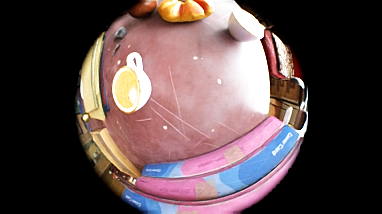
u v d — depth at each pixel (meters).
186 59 0.099
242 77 0.106
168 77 0.107
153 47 0.089
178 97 0.117
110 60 0.083
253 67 0.099
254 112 0.127
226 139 0.146
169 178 0.113
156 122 0.130
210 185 0.073
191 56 0.097
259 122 0.137
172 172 0.127
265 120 0.131
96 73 0.067
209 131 0.137
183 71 0.105
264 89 0.111
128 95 0.070
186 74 0.106
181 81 0.109
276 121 0.098
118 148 0.171
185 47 0.092
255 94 0.115
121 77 0.062
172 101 0.118
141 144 0.151
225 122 0.132
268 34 0.166
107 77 0.096
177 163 0.151
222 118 0.129
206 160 0.131
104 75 0.092
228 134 0.142
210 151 0.154
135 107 0.074
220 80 0.109
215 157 0.128
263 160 0.061
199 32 0.083
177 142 0.145
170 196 0.065
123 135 0.146
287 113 0.475
